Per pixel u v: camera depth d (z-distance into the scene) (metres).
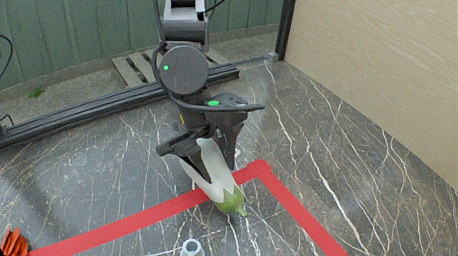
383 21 0.608
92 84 2.374
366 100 0.738
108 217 0.454
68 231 0.418
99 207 0.468
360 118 0.746
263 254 0.428
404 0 0.535
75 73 2.422
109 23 2.352
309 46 0.862
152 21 2.604
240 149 0.618
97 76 2.486
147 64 2.471
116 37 2.482
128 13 2.388
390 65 0.635
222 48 3.116
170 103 0.732
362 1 0.638
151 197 0.499
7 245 0.335
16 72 2.027
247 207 0.500
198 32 0.378
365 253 0.429
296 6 0.847
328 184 0.554
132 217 0.461
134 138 0.618
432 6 0.477
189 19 0.369
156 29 2.686
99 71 2.561
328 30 0.773
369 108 0.737
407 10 0.539
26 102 2.100
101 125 0.642
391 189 0.548
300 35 0.879
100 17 2.247
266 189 0.536
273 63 0.960
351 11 0.680
